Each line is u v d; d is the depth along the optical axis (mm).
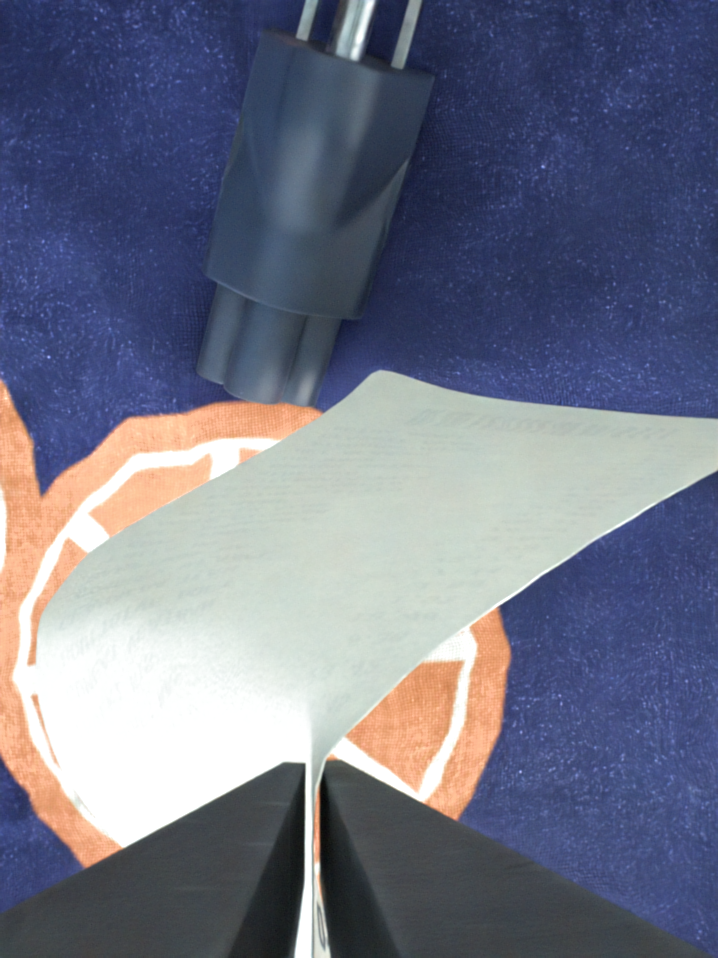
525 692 286
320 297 266
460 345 282
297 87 254
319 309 267
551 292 281
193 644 173
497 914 108
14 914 108
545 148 279
